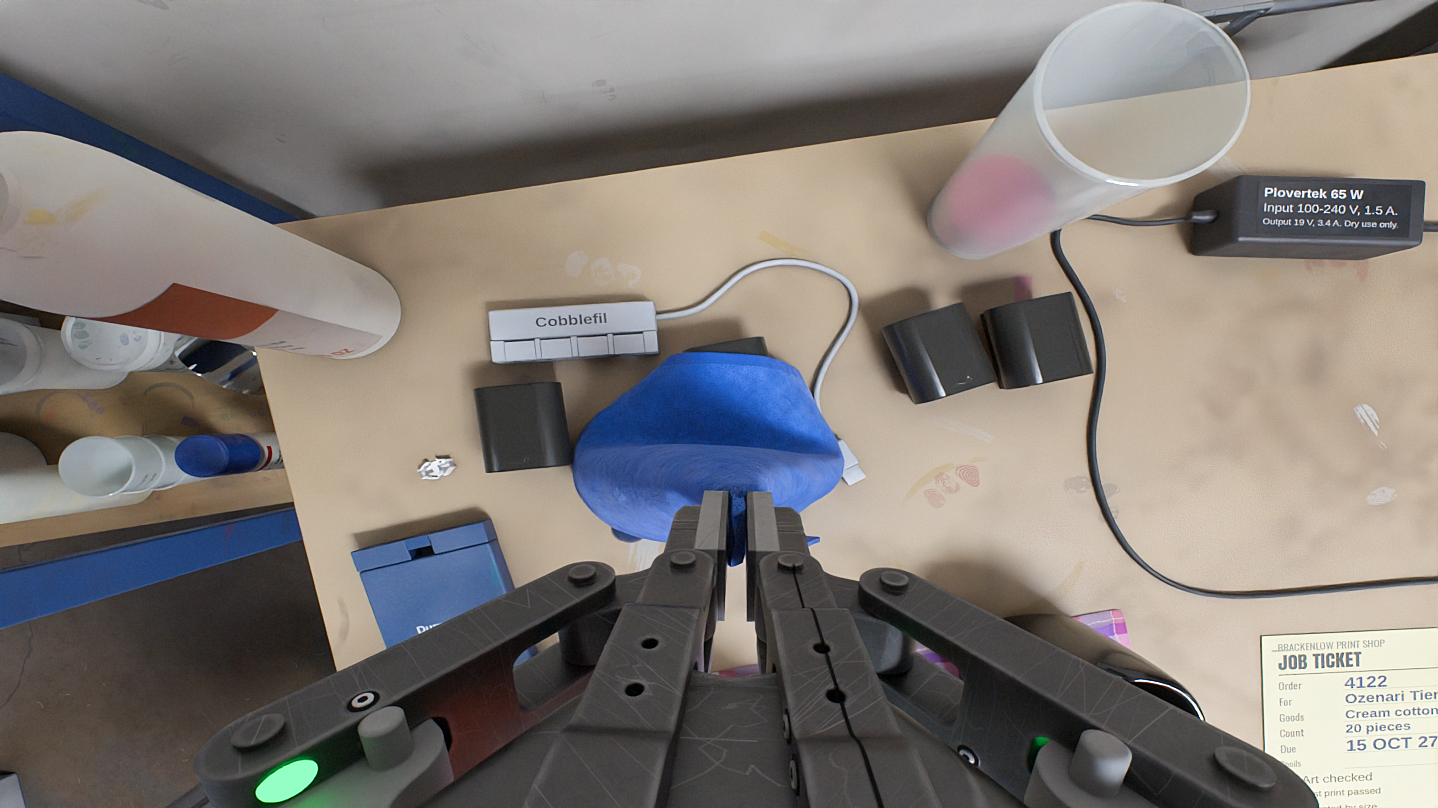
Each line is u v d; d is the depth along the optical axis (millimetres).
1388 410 333
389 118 626
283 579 1057
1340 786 337
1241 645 335
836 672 69
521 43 541
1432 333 332
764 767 61
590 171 824
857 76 685
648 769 53
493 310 308
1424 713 337
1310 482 333
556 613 89
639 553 326
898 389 326
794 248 323
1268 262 329
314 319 253
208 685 1060
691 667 74
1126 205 326
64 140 167
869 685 67
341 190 768
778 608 90
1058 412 329
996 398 328
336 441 321
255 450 697
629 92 646
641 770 53
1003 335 300
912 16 590
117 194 167
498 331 307
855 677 68
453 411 322
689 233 321
